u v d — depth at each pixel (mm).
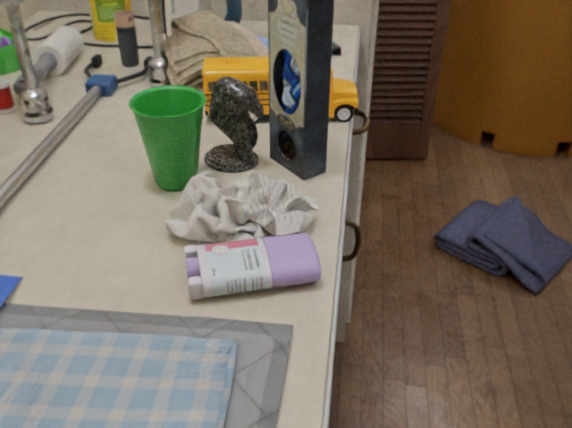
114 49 1116
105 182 739
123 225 666
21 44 810
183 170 704
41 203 700
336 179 749
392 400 1587
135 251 629
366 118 1157
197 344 509
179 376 480
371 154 2592
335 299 572
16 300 567
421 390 1614
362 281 1971
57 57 990
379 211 2301
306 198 664
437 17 2271
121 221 672
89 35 1178
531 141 2621
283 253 582
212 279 557
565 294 1929
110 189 726
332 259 621
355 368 1674
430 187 2444
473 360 1701
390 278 1985
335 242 644
